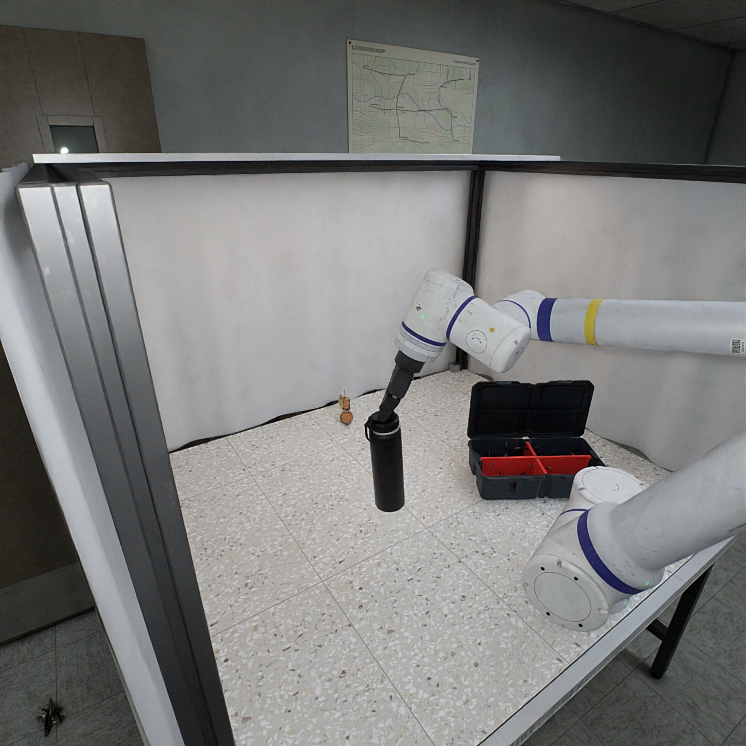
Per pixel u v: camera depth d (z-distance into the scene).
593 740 1.498
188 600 0.342
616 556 0.771
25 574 1.716
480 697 0.878
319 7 1.709
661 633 1.617
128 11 1.428
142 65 1.356
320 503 1.374
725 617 1.904
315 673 0.919
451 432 1.730
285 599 1.074
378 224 1.751
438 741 0.810
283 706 0.862
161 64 1.523
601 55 2.525
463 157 1.361
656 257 1.412
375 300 1.872
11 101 1.234
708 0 2.174
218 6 1.546
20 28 1.190
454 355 2.246
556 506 1.365
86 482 0.463
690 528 0.688
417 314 0.902
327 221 1.638
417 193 1.804
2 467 1.547
